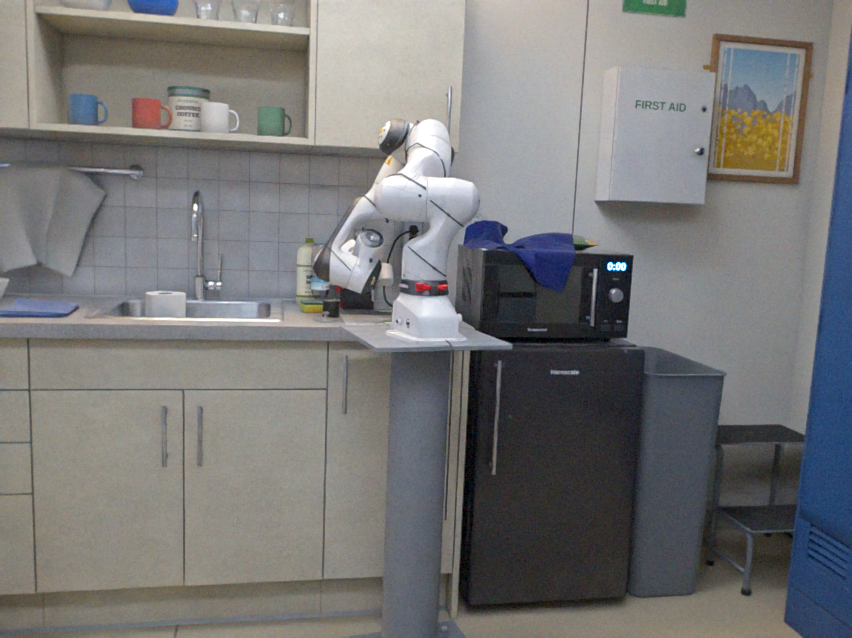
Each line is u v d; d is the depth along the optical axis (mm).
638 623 2451
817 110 3034
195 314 2593
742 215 3041
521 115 2823
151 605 2311
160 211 2633
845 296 2246
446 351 1949
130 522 2198
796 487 3151
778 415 3201
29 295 2588
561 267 2413
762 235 3069
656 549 2591
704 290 3058
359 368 2254
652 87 2739
